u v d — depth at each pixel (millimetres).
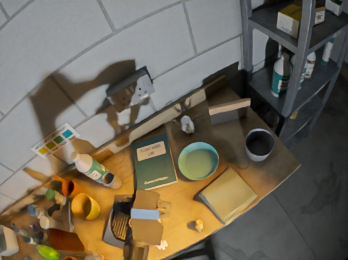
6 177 620
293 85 596
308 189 1256
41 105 530
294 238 1088
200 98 846
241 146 709
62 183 732
